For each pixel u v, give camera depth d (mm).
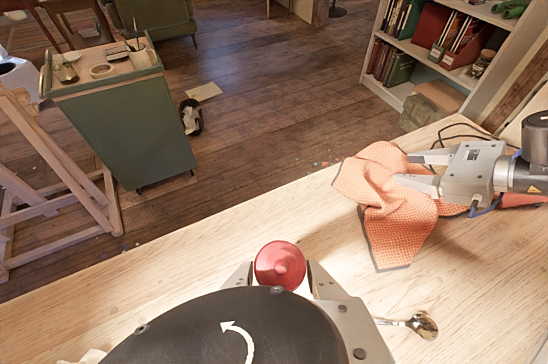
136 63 1131
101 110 1162
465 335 427
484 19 1386
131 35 2439
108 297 466
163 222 1529
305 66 2608
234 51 2806
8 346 421
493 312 448
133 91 1168
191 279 485
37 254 1359
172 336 65
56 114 2156
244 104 2227
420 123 1828
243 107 2201
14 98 991
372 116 2119
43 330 435
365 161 622
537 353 401
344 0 3718
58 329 436
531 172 353
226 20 3310
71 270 1358
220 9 3536
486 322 439
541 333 428
